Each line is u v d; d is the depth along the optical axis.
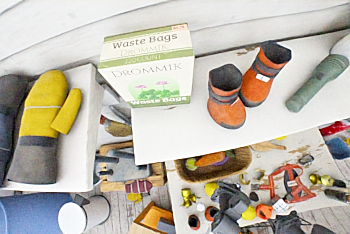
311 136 0.711
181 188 0.767
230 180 0.731
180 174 0.661
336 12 0.255
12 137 0.279
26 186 0.227
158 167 1.039
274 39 0.316
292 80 0.276
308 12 0.254
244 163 0.647
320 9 0.249
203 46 0.322
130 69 0.194
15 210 0.847
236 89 0.205
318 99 0.247
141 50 0.191
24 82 0.296
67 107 0.240
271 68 0.216
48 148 0.215
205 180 0.618
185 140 0.276
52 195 1.275
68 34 0.253
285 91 0.270
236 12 0.248
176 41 0.185
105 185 1.055
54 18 0.215
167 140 0.283
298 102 0.230
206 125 0.279
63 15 0.213
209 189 0.684
